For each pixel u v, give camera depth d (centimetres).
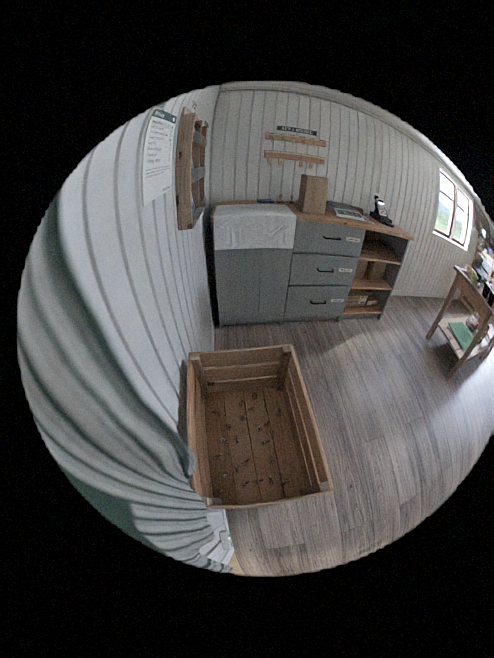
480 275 108.9
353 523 69.0
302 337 171.7
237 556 52.2
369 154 113.4
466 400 120.7
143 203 28.9
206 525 20.1
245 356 67.9
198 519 19.2
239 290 148.3
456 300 248.3
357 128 93.6
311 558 49.4
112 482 8.6
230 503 49.4
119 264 24.7
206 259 136.7
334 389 139.1
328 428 118.9
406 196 140.6
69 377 5.5
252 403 77.5
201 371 66.0
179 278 63.7
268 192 140.5
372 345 169.0
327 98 66.7
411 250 185.8
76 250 13.5
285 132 102.9
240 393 80.2
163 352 45.5
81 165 6.3
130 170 20.2
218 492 51.5
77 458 5.9
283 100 74.8
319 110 82.9
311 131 100.9
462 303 245.9
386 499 77.5
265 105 79.6
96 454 8.1
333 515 76.2
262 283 147.0
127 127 9.8
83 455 6.7
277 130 100.8
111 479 8.8
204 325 120.0
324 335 174.5
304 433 56.8
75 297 6.3
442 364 154.1
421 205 145.4
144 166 24.1
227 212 113.3
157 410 36.5
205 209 121.1
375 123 82.3
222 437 67.0
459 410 115.1
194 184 61.5
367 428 117.5
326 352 162.0
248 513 79.0
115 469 10.2
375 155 113.1
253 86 54.9
